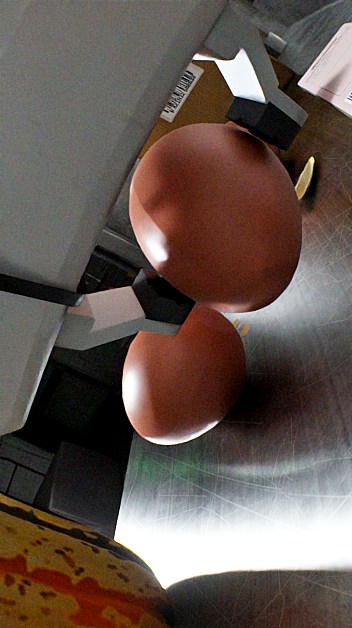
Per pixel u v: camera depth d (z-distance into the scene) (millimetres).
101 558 114
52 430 5763
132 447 295
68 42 56
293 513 106
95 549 118
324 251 166
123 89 66
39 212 77
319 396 126
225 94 393
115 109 68
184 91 395
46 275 87
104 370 4581
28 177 71
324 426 116
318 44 332
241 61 80
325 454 109
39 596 86
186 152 101
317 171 209
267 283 97
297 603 80
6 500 124
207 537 141
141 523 207
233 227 93
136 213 114
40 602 85
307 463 114
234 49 74
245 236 93
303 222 200
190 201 97
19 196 73
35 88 59
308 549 91
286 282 102
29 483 3043
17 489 2933
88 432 5525
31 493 2980
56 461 2040
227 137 102
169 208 101
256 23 634
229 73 91
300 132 267
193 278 103
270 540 108
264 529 114
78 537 125
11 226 76
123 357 4454
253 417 160
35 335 97
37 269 85
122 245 1035
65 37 55
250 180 95
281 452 130
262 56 77
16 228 77
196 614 114
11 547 97
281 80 375
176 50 64
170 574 148
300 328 159
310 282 167
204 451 185
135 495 238
